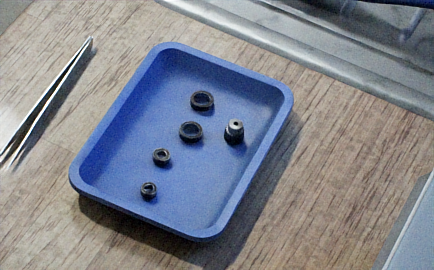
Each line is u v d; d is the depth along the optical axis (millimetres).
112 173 761
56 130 782
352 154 795
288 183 773
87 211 743
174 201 751
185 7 865
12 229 728
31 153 768
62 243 725
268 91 806
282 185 772
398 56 866
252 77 806
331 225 755
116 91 810
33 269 711
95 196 728
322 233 750
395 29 884
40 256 717
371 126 813
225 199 753
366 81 834
